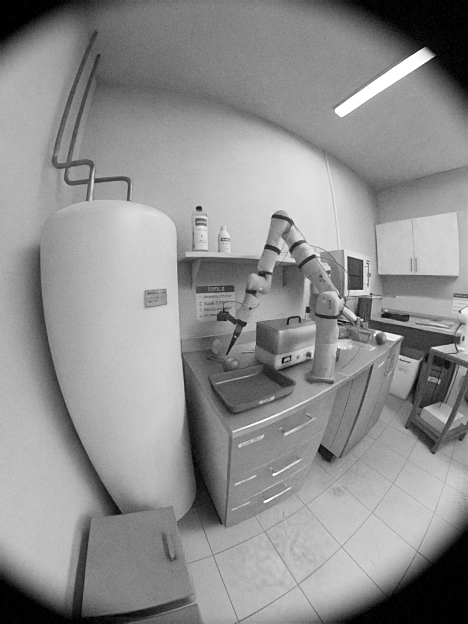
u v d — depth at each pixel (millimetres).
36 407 375
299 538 475
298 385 608
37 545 146
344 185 1402
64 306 361
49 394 467
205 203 954
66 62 265
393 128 701
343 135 985
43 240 358
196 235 823
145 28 317
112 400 412
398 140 788
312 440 605
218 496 599
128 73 556
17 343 348
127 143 743
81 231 343
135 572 203
